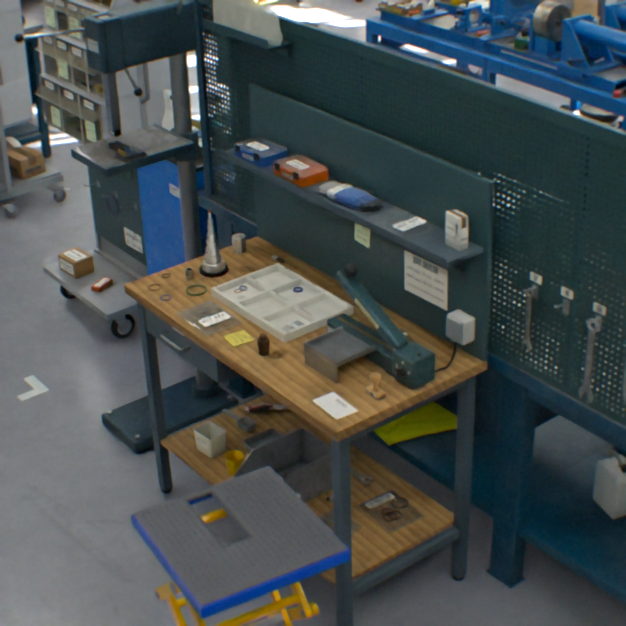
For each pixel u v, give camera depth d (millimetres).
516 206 3543
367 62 3876
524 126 3409
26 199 7325
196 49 4546
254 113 4394
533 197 3474
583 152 3259
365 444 4997
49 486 4809
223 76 4632
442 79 3619
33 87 7703
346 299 4192
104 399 5357
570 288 3471
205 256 4371
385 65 3810
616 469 4046
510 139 3474
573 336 3523
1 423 5212
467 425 3924
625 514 4087
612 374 3440
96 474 4873
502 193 3576
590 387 3496
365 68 3895
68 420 5220
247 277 4295
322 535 3148
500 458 4022
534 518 4114
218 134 4794
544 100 8535
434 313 3928
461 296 3791
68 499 4732
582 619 4031
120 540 4505
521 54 6305
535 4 6926
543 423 4176
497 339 3806
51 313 6060
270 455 4366
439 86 3641
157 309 4190
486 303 3710
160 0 4467
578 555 3931
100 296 5792
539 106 3335
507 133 3473
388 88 3836
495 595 4166
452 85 3593
